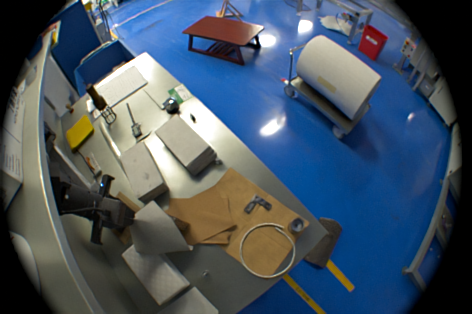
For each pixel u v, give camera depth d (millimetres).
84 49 1392
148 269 494
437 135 1655
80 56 1413
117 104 828
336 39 2357
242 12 2691
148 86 856
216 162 660
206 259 563
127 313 412
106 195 383
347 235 1337
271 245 568
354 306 1089
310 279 1232
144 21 2835
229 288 525
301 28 2451
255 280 531
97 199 351
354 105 1270
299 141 1673
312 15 2691
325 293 1173
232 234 587
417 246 1193
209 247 577
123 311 405
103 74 1631
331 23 2432
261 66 2066
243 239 575
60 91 1130
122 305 425
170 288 473
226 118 1793
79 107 854
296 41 2286
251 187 643
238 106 1842
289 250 558
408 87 1988
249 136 1710
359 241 1306
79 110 845
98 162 710
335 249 1304
